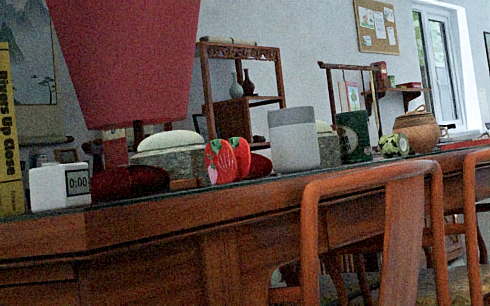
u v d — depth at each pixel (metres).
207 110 3.769
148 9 1.835
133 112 1.827
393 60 6.248
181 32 1.906
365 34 5.880
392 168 1.462
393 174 1.457
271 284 3.937
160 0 1.853
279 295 1.302
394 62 6.257
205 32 4.315
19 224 0.995
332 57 5.441
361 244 1.850
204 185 1.323
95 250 0.964
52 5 1.852
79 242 0.947
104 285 1.002
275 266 1.307
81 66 1.830
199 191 1.134
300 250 1.294
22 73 3.233
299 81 5.033
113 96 1.818
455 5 7.615
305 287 1.282
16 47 3.230
